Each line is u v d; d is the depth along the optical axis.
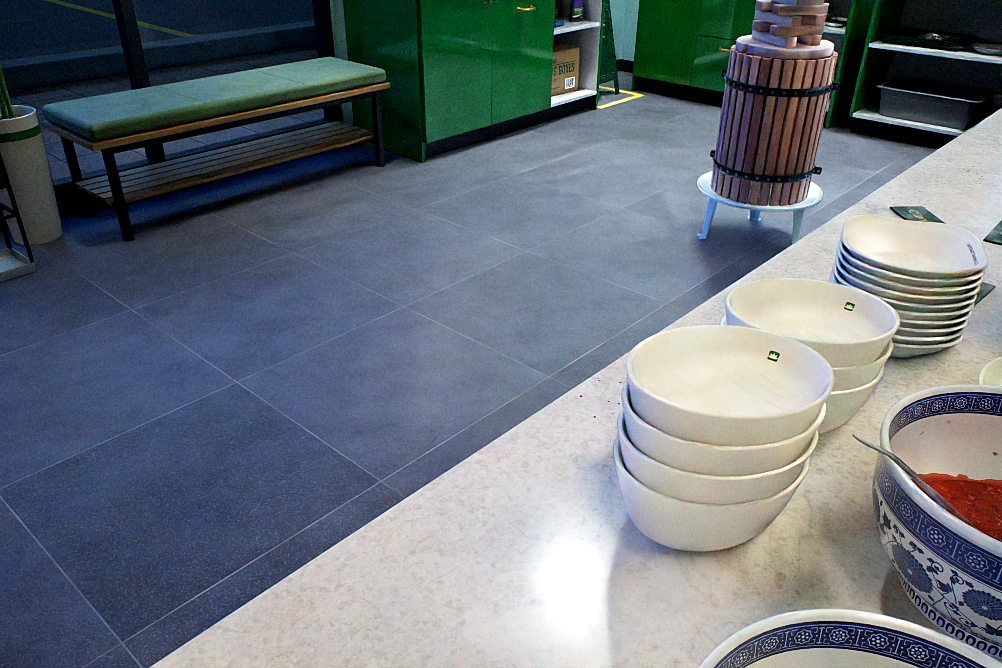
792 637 0.368
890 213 1.075
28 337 2.381
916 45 4.020
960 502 0.533
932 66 4.302
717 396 0.543
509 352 2.337
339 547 0.537
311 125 3.932
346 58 3.923
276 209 3.291
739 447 0.466
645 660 0.463
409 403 2.108
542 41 4.136
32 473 1.853
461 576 0.516
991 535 0.507
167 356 2.298
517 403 2.114
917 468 0.546
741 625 0.485
